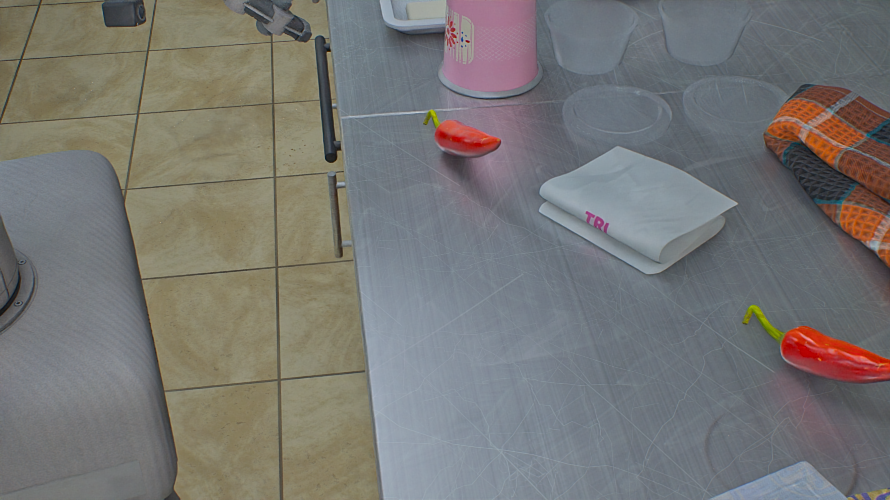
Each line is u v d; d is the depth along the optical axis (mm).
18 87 2697
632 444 578
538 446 578
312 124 2548
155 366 724
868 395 603
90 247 779
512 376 618
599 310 660
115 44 2863
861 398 601
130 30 2923
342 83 875
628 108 839
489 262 697
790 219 728
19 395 675
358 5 981
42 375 681
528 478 561
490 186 762
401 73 886
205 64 2775
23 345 695
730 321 651
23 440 684
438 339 642
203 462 1763
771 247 705
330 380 1901
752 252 701
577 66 890
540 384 613
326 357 1946
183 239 2217
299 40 776
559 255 701
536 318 655
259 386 1893
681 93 855
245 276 2123
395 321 655
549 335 644
